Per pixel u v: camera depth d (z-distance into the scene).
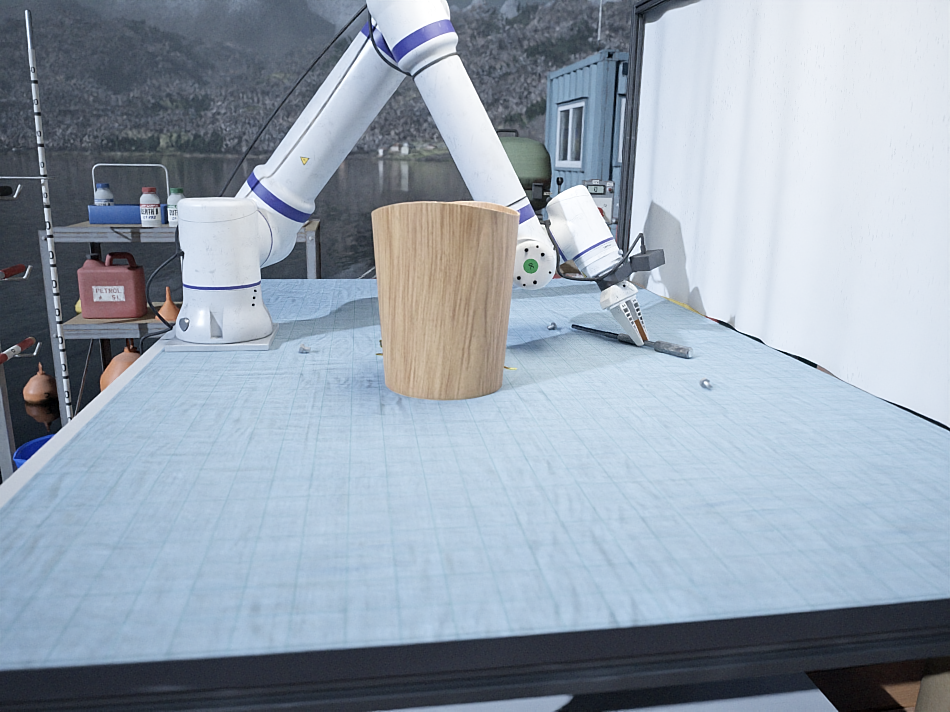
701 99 1.970
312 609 0.646
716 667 0.673
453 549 0.753
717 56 1.859
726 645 0.655
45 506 0.819
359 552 0.742
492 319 1.209
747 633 0.655
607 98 8.403
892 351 1.254
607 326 1.798
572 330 1.746
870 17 1.295
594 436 1.073
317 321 1.780
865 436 1.095
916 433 1.111
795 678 1.398
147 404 1.164
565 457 0.994
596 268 1.571
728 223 1.850
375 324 1.762
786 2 1.563
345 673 0.603
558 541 0.773
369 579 0.695
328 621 0.630
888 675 1.755
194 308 1.492
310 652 0.593
